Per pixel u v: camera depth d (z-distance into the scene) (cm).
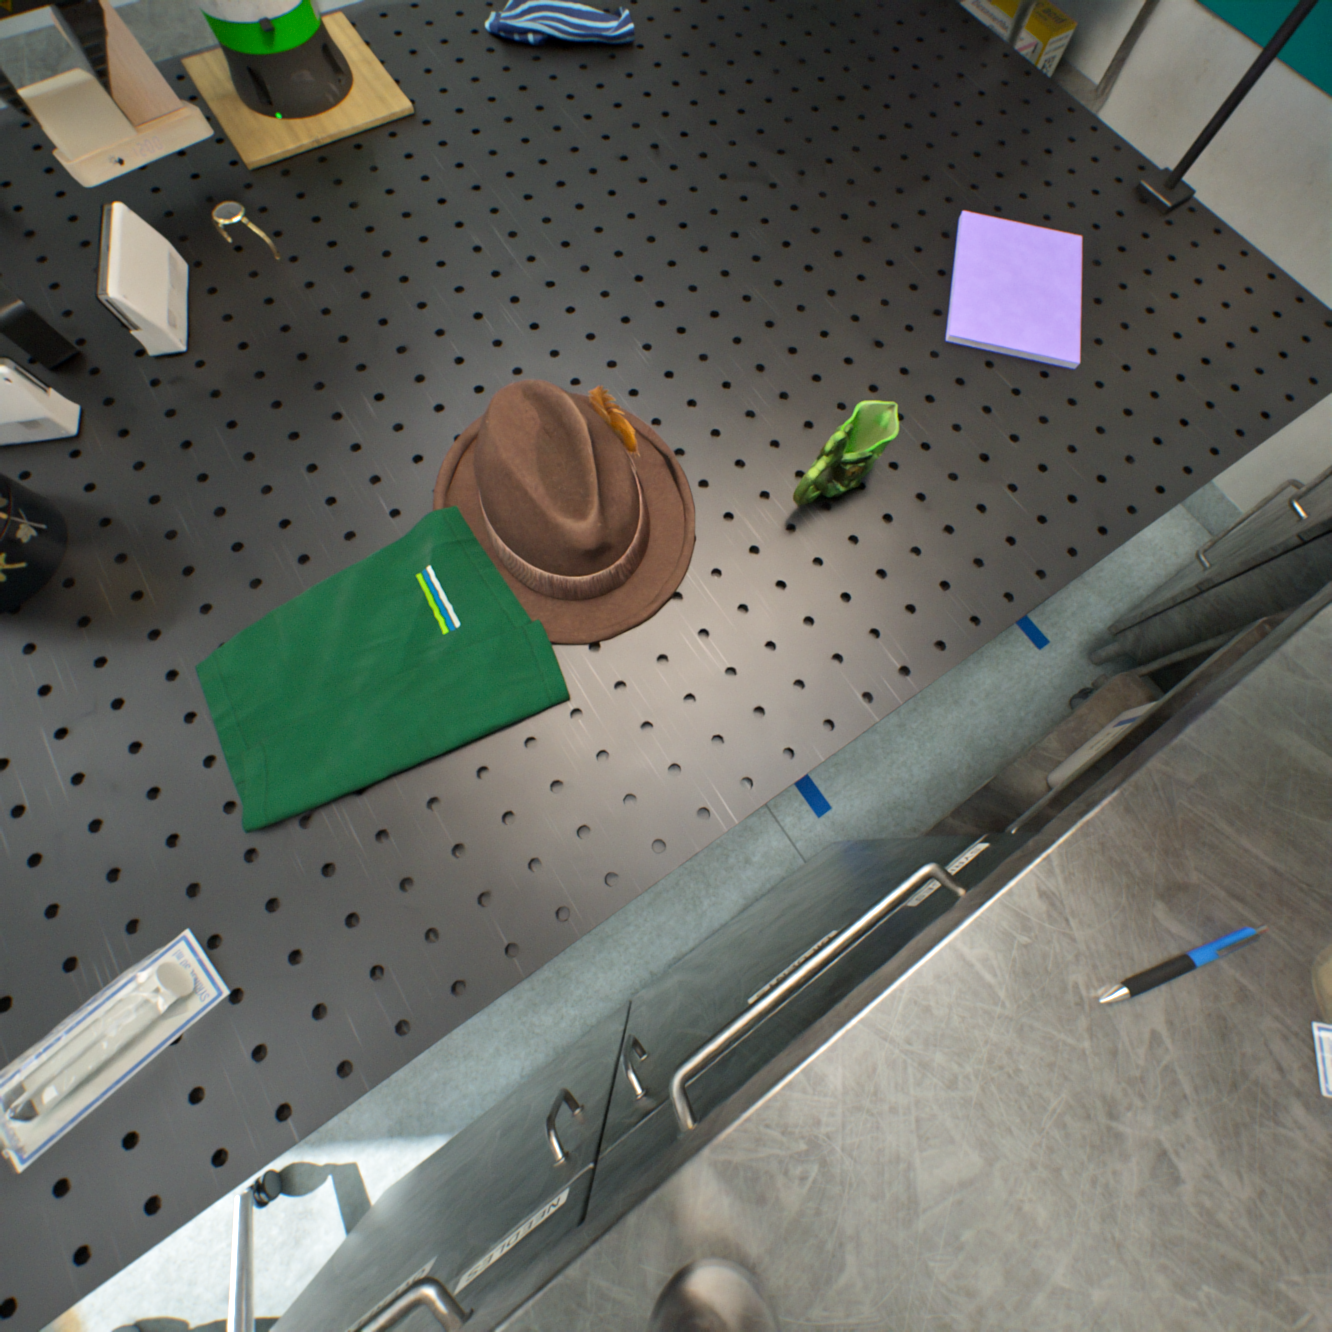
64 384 67.2
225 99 81.5
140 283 65.1
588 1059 86.0
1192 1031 40.5
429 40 89.4
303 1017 49.4
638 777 57.0
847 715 60.0
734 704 59.7
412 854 53.8
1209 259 83.5
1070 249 81.2
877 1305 35.0
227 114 80.6
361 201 78.4
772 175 84.1
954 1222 36.4
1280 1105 39.3
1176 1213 37.2
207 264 73.7
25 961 49.6
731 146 85.6
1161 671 128.5
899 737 138.2
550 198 80.4
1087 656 147.1
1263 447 140.6
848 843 105.0
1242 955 42.1
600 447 56.7
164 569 61.0
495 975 51.1
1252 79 73.6
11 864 51.8
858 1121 37.8
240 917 51.5
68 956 49.9
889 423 63.8
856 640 62.6
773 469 68.7
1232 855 44.3
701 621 62.4
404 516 64.3
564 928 52.6
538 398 57.2
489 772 57.6
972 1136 37.9
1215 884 43.6
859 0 98.4
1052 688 144.0
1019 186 86.2
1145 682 145.8
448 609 60.7
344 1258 75.0
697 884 125.8
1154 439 73.7
